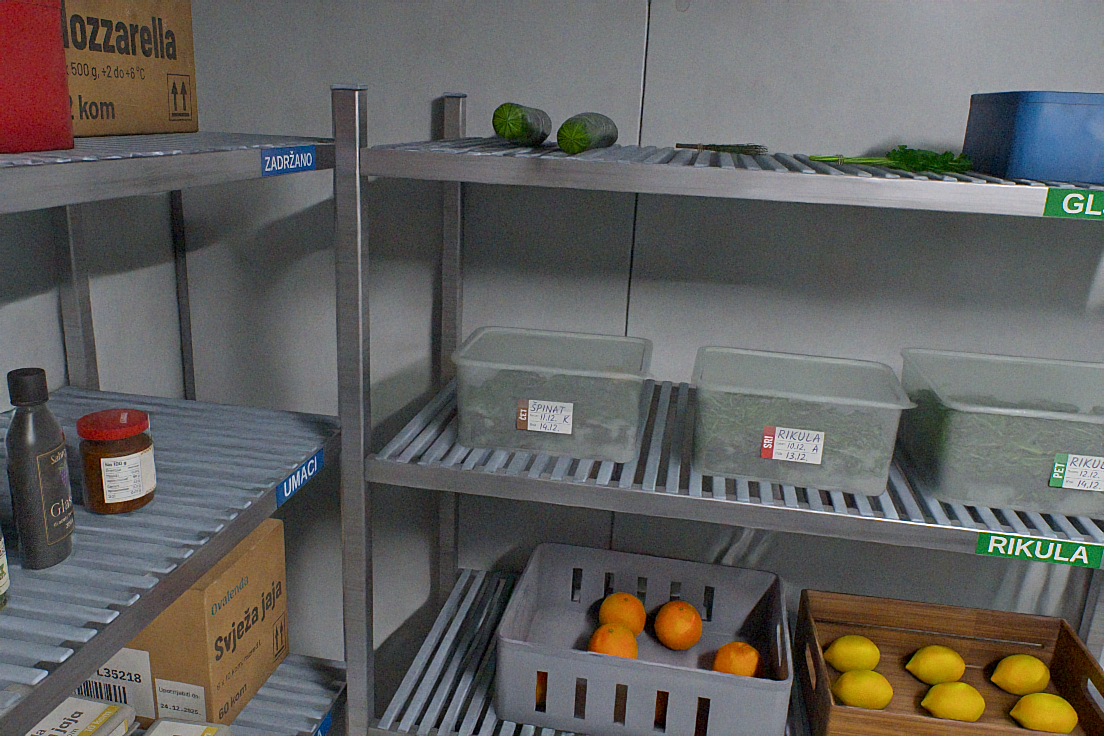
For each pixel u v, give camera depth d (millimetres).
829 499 1066
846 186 922
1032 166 936
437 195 1495
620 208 1446
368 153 1005
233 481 1024
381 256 1543
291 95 1494
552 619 1485
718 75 1365
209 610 1126
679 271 1457
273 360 1635
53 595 785
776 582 1410
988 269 1370
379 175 1009
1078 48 1269
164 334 1596
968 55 1296
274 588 1295
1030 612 1505
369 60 1455
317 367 1623
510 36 1405
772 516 1035
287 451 1130
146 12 987
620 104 1402
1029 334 1385
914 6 1292
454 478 1096
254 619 1242
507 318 1532
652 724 1198
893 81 1323
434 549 1682
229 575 1166
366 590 1170
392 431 1630
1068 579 1478
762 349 1467
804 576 1561
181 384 1664
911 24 1299
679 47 1364
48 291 1302
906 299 1404
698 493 1049
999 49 1287
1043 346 1386
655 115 1397
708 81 1370
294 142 1001
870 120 1343
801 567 1558
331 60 1466
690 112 1387
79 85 882
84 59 886
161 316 1582
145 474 931
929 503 1051
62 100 711
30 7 668
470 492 1097
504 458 1140
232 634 1186
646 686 1184
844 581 1551
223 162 850
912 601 1394
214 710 1163
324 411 1644
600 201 1449
